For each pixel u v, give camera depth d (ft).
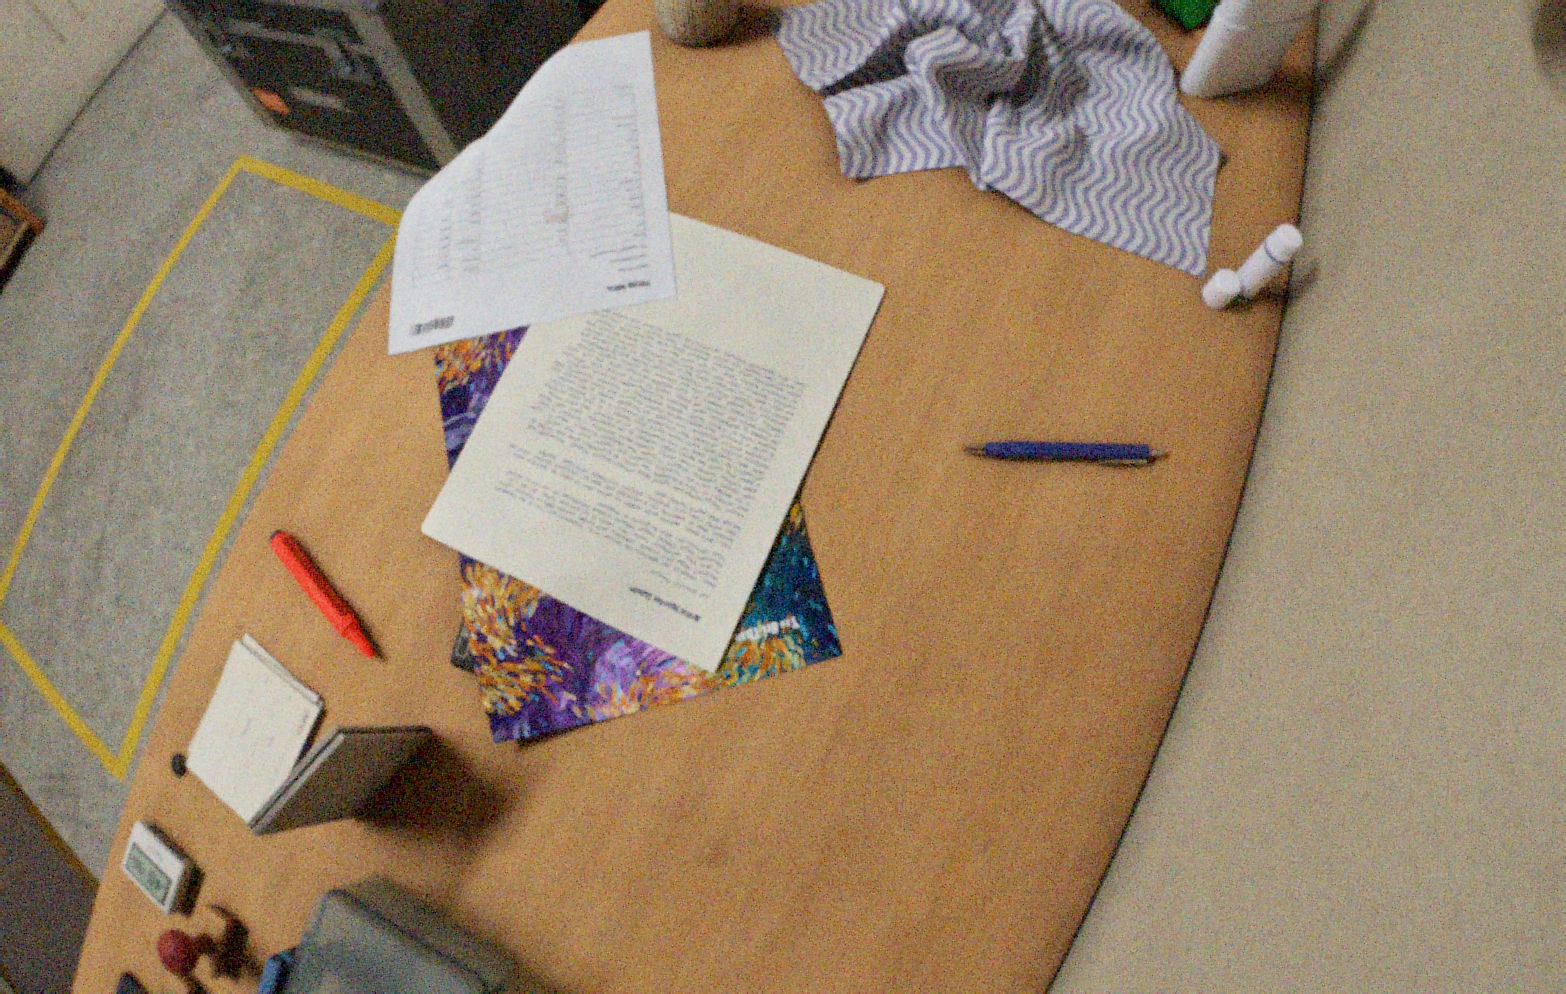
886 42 1.790
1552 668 0.541
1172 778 1.321
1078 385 1.642
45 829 3.889
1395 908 0.613
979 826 1.401
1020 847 1.386
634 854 1.400
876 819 1.411
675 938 1.353
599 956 1.342
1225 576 1.502
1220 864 1.013
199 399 4.807
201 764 1.423
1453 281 0.961
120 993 1.234
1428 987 0.502
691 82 1.901
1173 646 1.483
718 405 1.636
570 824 1.417
